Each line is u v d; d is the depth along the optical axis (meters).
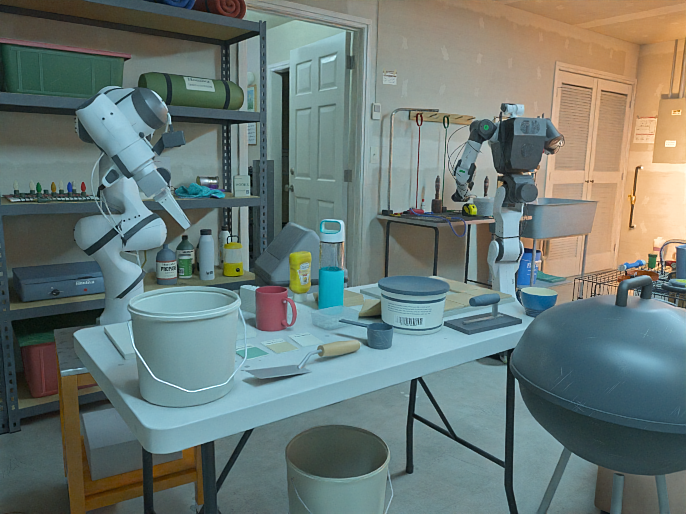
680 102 5.452
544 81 4.894
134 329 0.924
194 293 1.065
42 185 2.626
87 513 1.778
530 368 1.147
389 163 3.835
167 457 1.684
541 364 1.121
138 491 1.582
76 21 2.583
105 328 1.298
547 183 5.134
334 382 1.045
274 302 1.326
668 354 1.002
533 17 4.665
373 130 3.799
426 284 1.388
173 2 2.437
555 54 4.932
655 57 5.691
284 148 6.689
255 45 5.690
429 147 4.152
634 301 1.165
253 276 2.929
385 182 3.938
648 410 0.975
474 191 4.543
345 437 1.664
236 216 3.268
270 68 5.472
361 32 3.635
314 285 2.462
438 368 1.223
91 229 1.552
